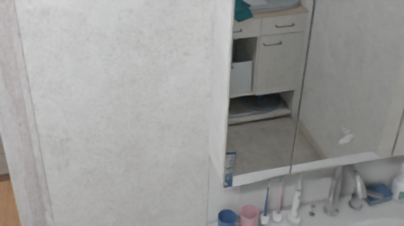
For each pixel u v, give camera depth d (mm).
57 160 1563
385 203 1979
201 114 1629
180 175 1735
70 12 1339
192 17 1446
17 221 2974
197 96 1589
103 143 1579
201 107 1615
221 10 1381
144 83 1512
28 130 1550
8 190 3191
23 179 1635
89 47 1404
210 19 1466
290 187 1899
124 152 1619
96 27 1380
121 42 1424
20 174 1622
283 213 1924
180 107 1592
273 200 1909
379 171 1996
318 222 1888
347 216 1917
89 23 1369
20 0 1287
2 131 1527
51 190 1614
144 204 1756
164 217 1815
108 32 1397
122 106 1531
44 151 1534
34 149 1513
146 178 1700
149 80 1511
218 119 1545
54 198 1634
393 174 2030
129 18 1394
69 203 1661
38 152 1522
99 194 1678
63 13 1335
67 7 1330
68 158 1571
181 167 1718
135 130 1588
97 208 1706
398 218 1916
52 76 1417
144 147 1632
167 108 1580
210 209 1838
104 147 1588
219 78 1480
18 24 1316
